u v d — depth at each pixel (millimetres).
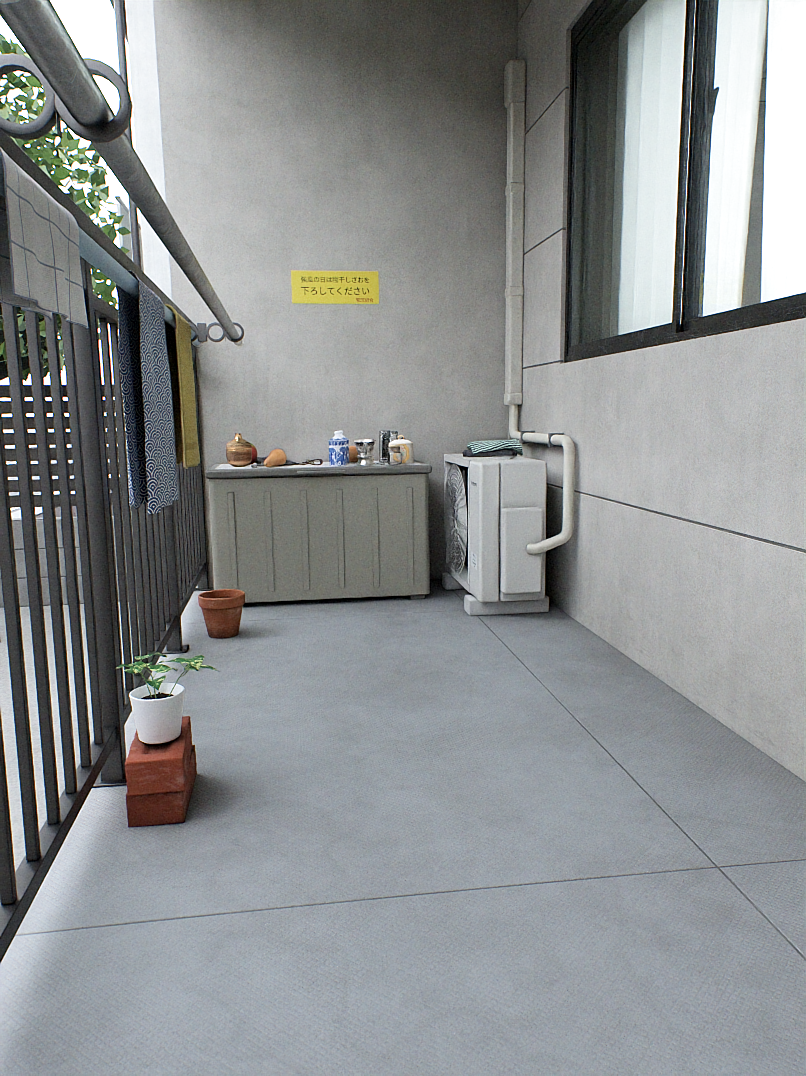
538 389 3268
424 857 1387
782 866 1350
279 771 1728
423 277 3481
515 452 3213
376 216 3416
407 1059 960
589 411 2731
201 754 1821
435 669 2396
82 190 4257
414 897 1274
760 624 1784
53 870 1369
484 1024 1012
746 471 1815
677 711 2039
